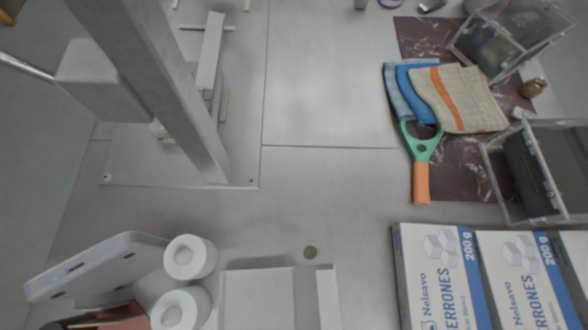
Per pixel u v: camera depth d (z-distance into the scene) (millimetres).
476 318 273
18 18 1647
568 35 1676
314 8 498
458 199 351
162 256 277
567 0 1810
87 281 219
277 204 348
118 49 136
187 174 353
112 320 258
